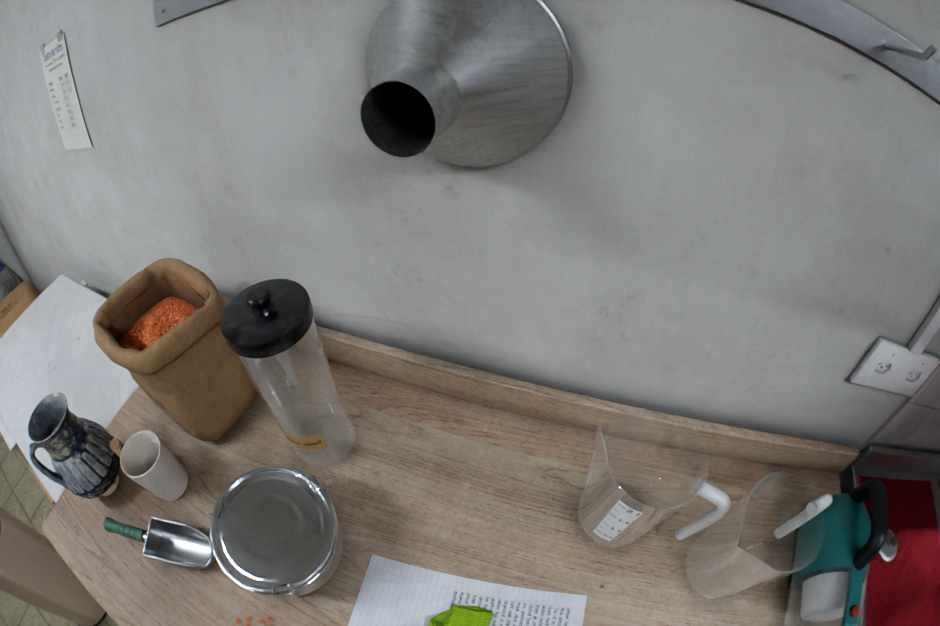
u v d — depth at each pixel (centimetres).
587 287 50.1
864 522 32.4
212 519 43.3
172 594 41.2
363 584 46.7
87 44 47.0
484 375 64.7
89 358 78.1
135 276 59.4
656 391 57.5
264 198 58.7
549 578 47.1
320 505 46.7
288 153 51.6
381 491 57.4
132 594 39.3
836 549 32.1
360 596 45.4
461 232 51.3
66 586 73.7
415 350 70.0
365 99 27.2
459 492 57.4
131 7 40.4
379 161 48.2
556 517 53.8
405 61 29.2
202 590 42.8
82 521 46.0
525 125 35.3
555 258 49.1
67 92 57.0
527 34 29.8
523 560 49.4
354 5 35.7
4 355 76.2
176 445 60.7
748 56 26.6
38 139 74.1
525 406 65.1
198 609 40.5
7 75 60.5
